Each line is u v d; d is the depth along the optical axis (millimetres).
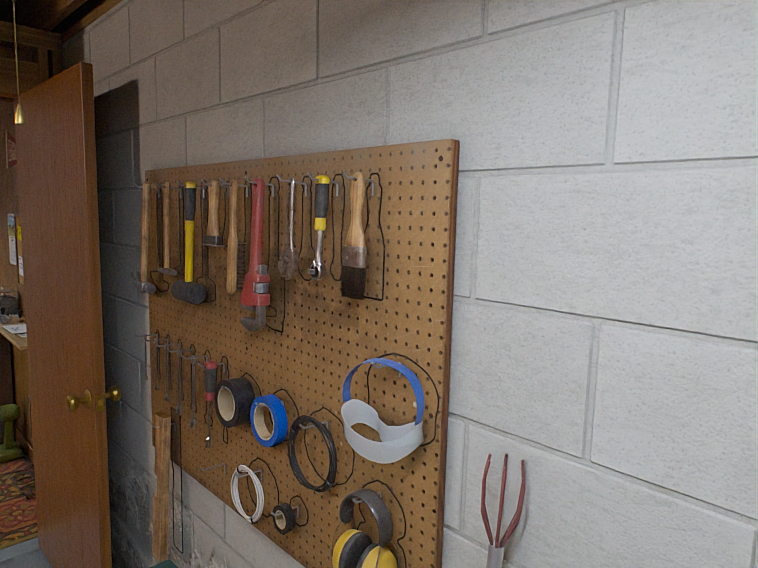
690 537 650
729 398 611
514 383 812
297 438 1187
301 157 1108
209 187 1296
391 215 935
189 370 1557
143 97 1723
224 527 1527
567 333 745
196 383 1530
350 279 942
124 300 1980
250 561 1429
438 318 875
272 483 1274
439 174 854
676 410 652
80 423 1854
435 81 881
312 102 1113
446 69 863
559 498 771
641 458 685
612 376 705
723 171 600
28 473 3096
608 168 693
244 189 1275
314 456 1146
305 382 1151
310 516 1172
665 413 661
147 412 1884
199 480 1559
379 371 984
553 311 762
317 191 995
